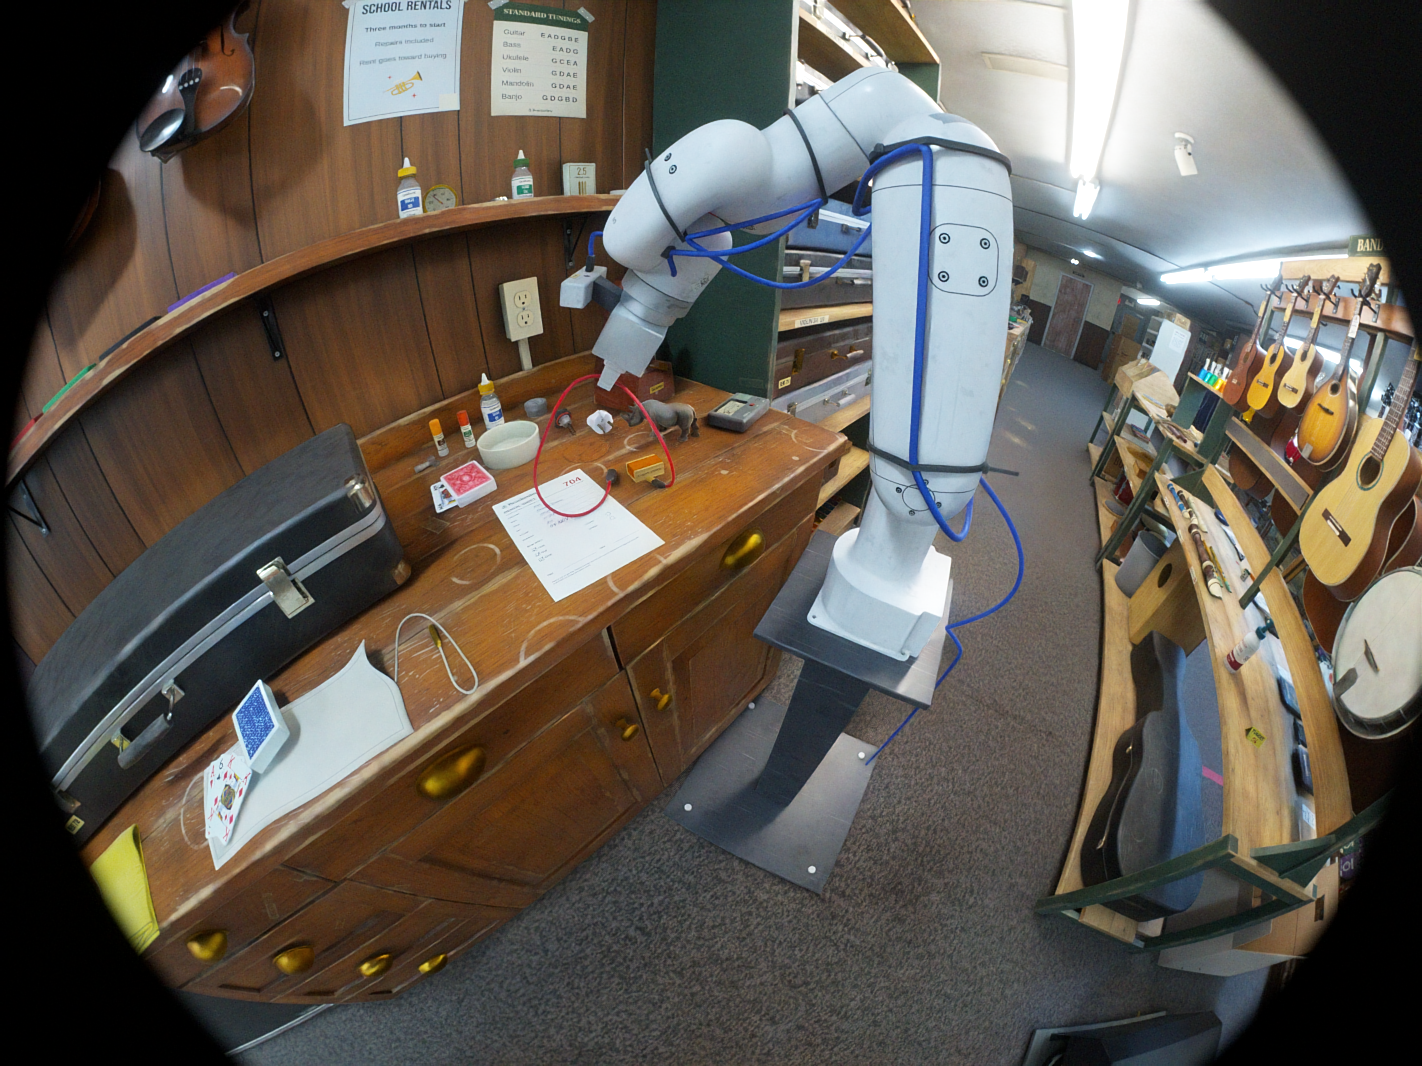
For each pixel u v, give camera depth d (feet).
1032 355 21.038
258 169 0.585
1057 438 10.110
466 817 1.259
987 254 0.493
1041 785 3.073
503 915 1.902
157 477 0.768
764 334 2.502
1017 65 2.029
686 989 1.931
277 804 0.577
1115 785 2.470
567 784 1.784
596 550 1.483
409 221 1.186
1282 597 1.450
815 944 2.226
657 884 2.623
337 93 0.638
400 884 1.041
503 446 2.068
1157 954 1.157
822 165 0.744
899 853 2.788
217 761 0.562
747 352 2.666
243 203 0.627
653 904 2.485
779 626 1.540
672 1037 1.588
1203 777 2.479
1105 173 3.805
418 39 0.707
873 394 0.775
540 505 1.682
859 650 1.457
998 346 0.587
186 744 0.537
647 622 1.686
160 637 0.457
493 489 1.761
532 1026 1.483
